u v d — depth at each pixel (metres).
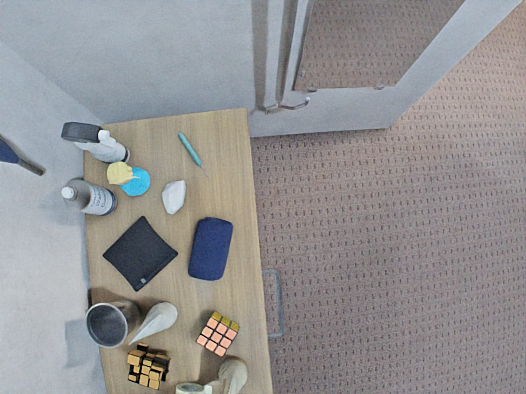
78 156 0.769
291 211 1.210
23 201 0.539
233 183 0.765
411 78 0.815
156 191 0.762
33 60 0.552
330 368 1.155
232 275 0.745
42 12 0.429
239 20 0.546
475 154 1.234
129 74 0.682
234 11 0.519
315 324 1.172
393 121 1.165
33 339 0.507
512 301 1.176
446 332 1.167
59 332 0.596
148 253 0.723
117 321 0.727
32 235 0.558
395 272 1.190
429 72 0.779
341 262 1.193
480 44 1.284
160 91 0.786
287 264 1.192
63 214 0.680
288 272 1.190
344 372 1.154
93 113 0.854
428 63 0.731
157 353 0.698
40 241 0.582
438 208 1.213
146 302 0.738
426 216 1.210
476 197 1.217
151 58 0.633
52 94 0.651
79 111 0.779
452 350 1.159
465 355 1.156
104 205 0.695
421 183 1.222
